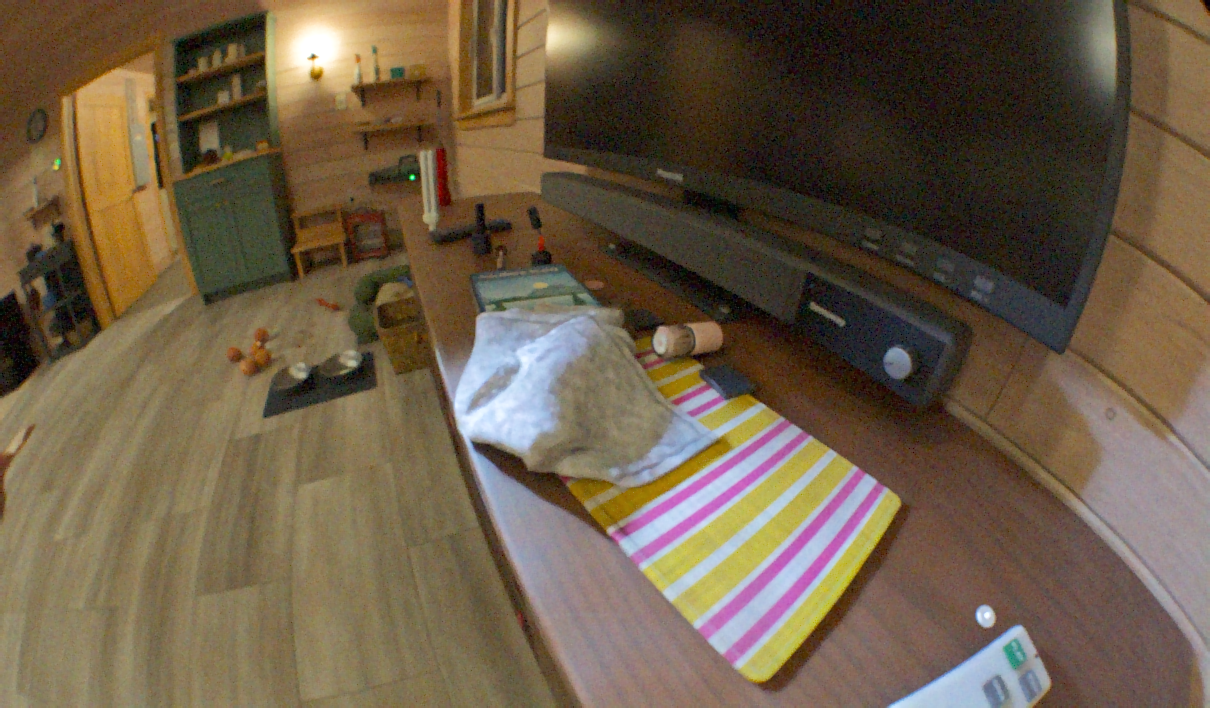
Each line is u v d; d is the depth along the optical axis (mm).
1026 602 152
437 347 394
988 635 144
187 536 702
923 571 192
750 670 154
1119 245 146
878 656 153
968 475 259
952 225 224
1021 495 233
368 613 679
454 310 467
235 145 1817
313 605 663
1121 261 148
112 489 720
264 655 535
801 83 297
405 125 2256
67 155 914
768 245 370
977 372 316
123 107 1454
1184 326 92
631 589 197
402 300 1496
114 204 1658
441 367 365
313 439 1086
